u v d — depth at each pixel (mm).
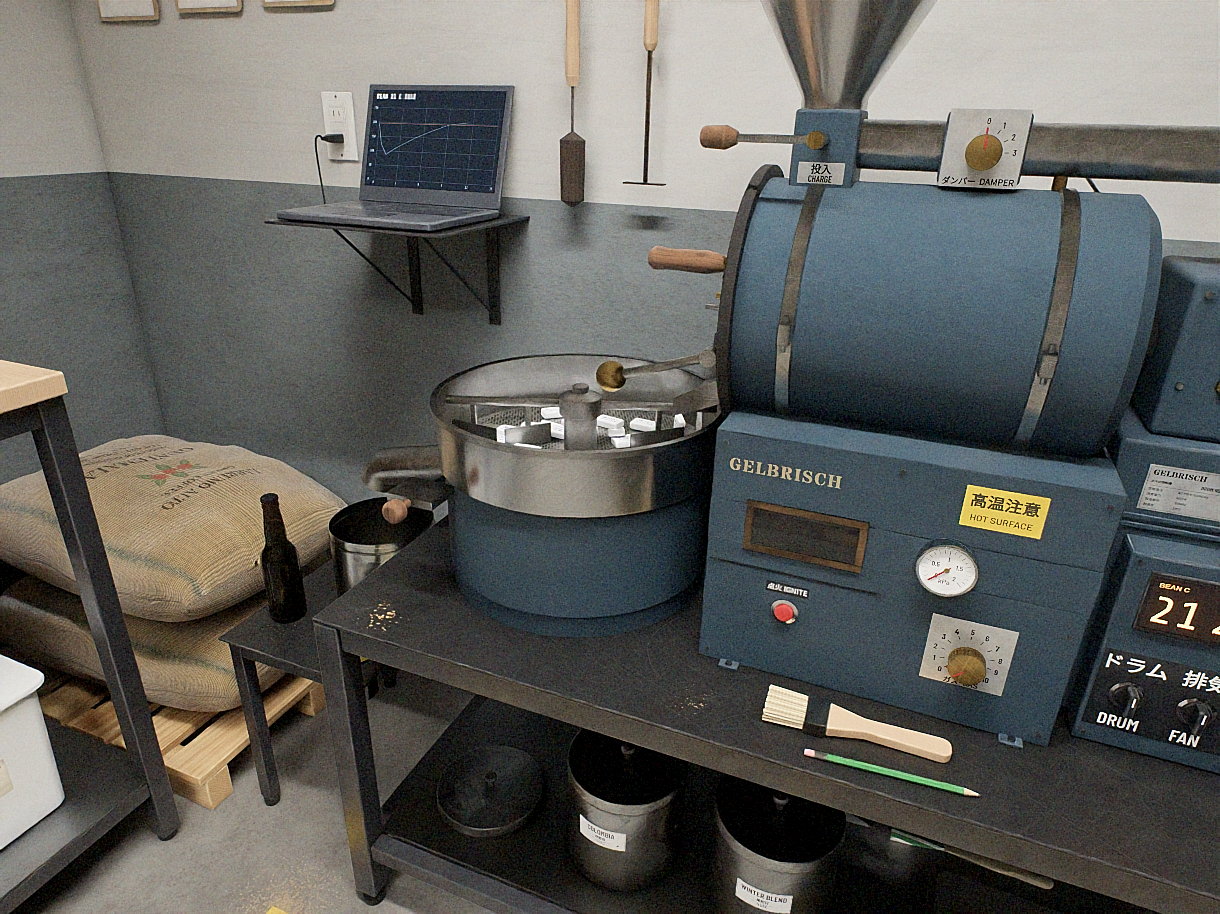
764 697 918
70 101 1665
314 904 1262
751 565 911
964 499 788
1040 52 1031
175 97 1611
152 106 1643
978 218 779
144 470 1564
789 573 897
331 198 1553
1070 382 743
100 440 1859
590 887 1141
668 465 941
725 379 875
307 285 1658
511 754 1354
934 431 849
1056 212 764
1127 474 794
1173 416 777
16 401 990
